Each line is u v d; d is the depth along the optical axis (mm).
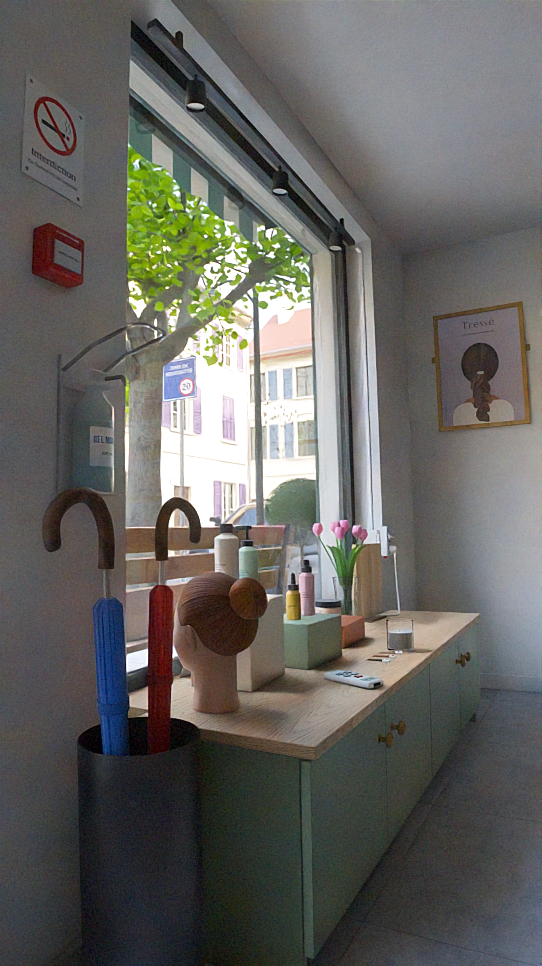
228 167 2249
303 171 2285
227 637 1195
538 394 2968
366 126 2231
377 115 2168
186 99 1648
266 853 1052
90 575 1154
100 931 885
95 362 1198
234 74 1770
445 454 3168
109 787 895
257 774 1071
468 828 1587
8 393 1011
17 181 1046
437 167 2500
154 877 887
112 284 1254
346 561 2270
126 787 892
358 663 1649
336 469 2862
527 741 2223
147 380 5938
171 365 7300
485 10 1691
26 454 1037
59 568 1087
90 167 1211
